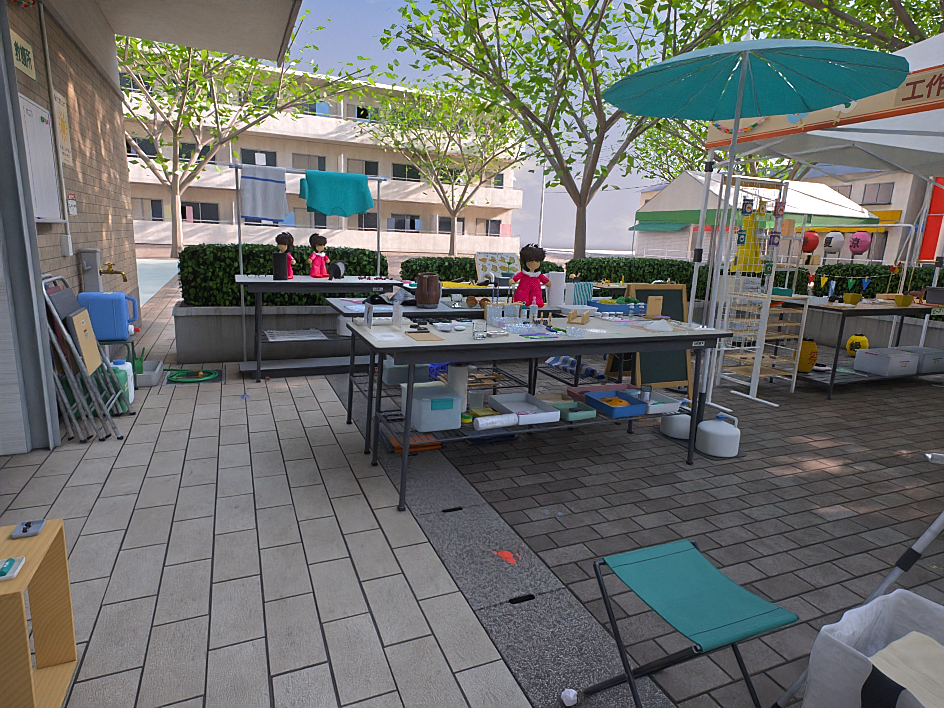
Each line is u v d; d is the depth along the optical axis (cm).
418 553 198.1
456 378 262.4
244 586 176.5
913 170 494.6
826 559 206.6
